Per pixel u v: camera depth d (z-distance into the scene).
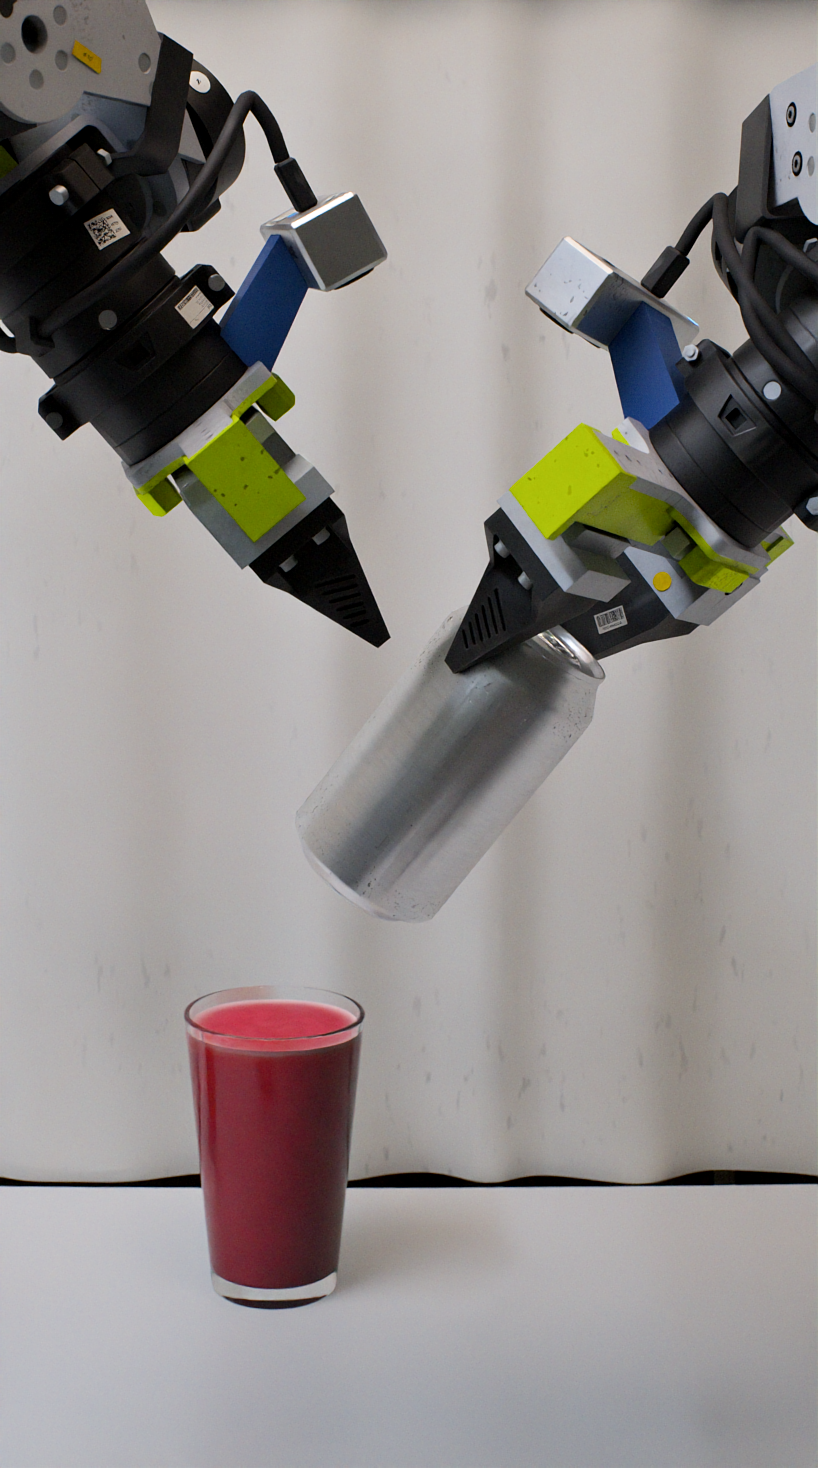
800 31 1.013
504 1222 1.050
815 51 1.014
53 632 1.042
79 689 1.048
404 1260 1.000
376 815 0.703
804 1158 1.120
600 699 1.064
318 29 0.999
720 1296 0.961
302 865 1.078
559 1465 0.800
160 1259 0.996
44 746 1.052
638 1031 1.090
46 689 1.047
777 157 0.641
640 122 1.009
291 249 0.641
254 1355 0.894
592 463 0.601
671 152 1.013
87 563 1.038
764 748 1.083
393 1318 0.934
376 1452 0.809
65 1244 1.011
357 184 1.016
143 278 0.635
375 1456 0.806
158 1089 1.095
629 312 0.679
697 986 1.103
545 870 1.087
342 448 1.036
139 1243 1.015
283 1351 0.899
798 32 1.013
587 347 1.034
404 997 1.100
